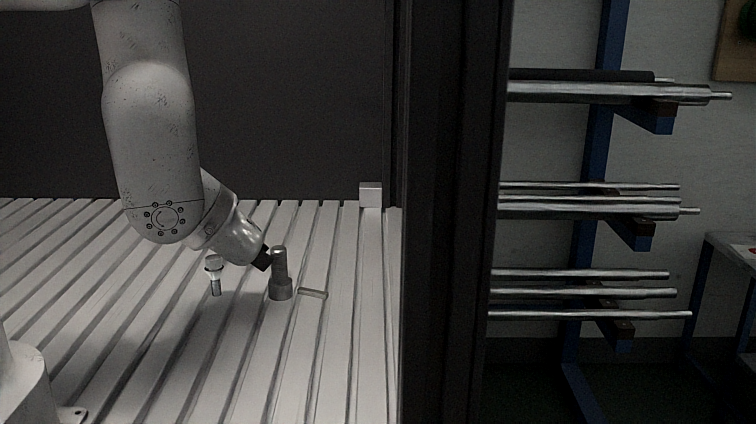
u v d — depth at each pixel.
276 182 1.039
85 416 0.506
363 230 0.953
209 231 0.601
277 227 0.929
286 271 0.709
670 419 1.679
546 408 1.726
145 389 0.548
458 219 0.292
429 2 0.255
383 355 0.608
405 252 0.299
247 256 0.635
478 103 0.272
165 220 0.540
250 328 0.652
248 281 0.757
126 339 0.626
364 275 0.778
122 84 0.497
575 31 1.564
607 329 1.494
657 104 1.230
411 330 0.315
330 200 1.051
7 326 0.643
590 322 1.888
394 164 0.999
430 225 0.293
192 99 0.539
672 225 1.769
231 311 0.708
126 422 0.505
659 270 1.691
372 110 0.996
